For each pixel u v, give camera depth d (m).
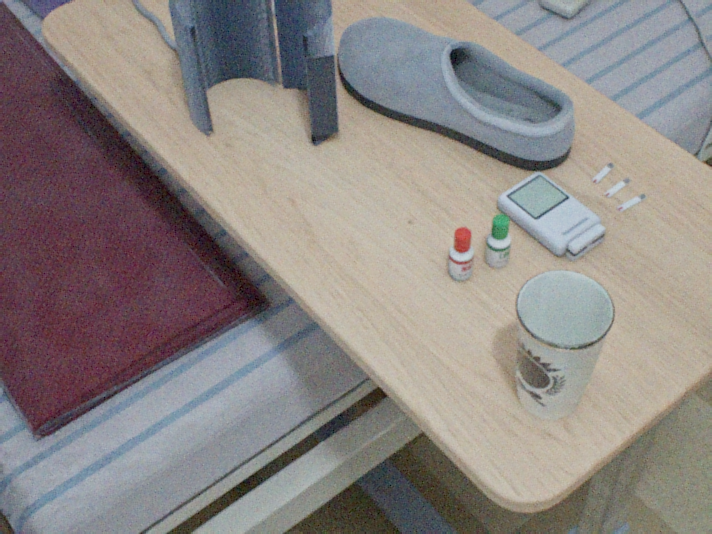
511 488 0.813
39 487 1.061
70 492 1.059
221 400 1.127
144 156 1.361
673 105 1.401
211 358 1.156
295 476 1.297
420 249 0.970
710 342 0.895
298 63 1.089
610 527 1.122
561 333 0.849
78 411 1.106
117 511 1.094
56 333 1.149
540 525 1.710
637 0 1.541
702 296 0.926
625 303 0.924
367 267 0.958
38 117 1.372
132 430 1.100
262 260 0.974
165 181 1.331
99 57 1.160
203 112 1.050
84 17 1.207
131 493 1.091
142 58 1.157
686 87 1.418
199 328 1.155
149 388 1.133
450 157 1.045
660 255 0.957
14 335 1.148
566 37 1.491
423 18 1.188
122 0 1.225
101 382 1.109
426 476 1.773
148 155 1.362
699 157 1.459
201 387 1.132
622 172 1.025
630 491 1.083
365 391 1.311
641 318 0.913
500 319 0.917
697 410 1.839
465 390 0.871
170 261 1.212
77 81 1.460
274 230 0.990
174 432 1.104
